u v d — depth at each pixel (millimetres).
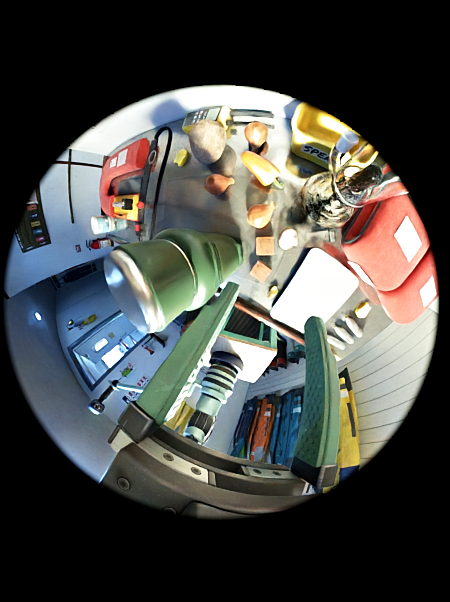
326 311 222
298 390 642
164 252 84
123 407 779
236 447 654
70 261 644
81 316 1183
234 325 1597
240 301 333
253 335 1553
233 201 200
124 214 293
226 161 144
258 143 91
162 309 80
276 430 529
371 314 165
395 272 59
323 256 171
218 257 128
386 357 205
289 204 160
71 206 352
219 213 227
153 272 70
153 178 209
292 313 270
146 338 1644
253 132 70
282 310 279
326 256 168
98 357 1526
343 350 258
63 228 407
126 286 64
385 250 60
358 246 95
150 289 71
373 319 165
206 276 119
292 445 312
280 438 450
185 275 100
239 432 836
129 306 81
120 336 2056
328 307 215
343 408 245
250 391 1439
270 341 390
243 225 224
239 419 1037
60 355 615
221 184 160
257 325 1429
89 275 1991
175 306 96
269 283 275
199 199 220
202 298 136
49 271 427
